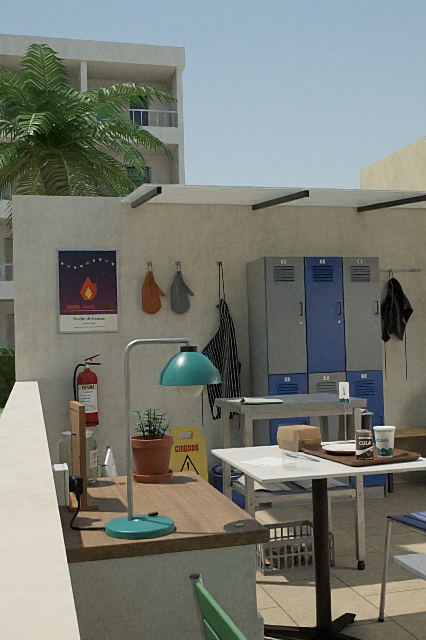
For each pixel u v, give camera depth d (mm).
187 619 1497
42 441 1930
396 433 5608
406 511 4903
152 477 2073
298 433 2951
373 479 5297
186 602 1498
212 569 1514
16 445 1868
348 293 5300
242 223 5609
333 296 5269
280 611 3174
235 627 1061
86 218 5313
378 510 4953
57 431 5208
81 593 1446
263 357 5225
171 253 5461
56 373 5220
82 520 1664
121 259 5366
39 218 5229
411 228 5970
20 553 896
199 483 2056
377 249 5887
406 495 5390
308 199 5185
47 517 1079
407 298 5846
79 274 5280
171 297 5394
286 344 5167
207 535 1511
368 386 5320
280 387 5615
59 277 5244
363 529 3706
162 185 4295
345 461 2605
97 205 5336
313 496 2807
